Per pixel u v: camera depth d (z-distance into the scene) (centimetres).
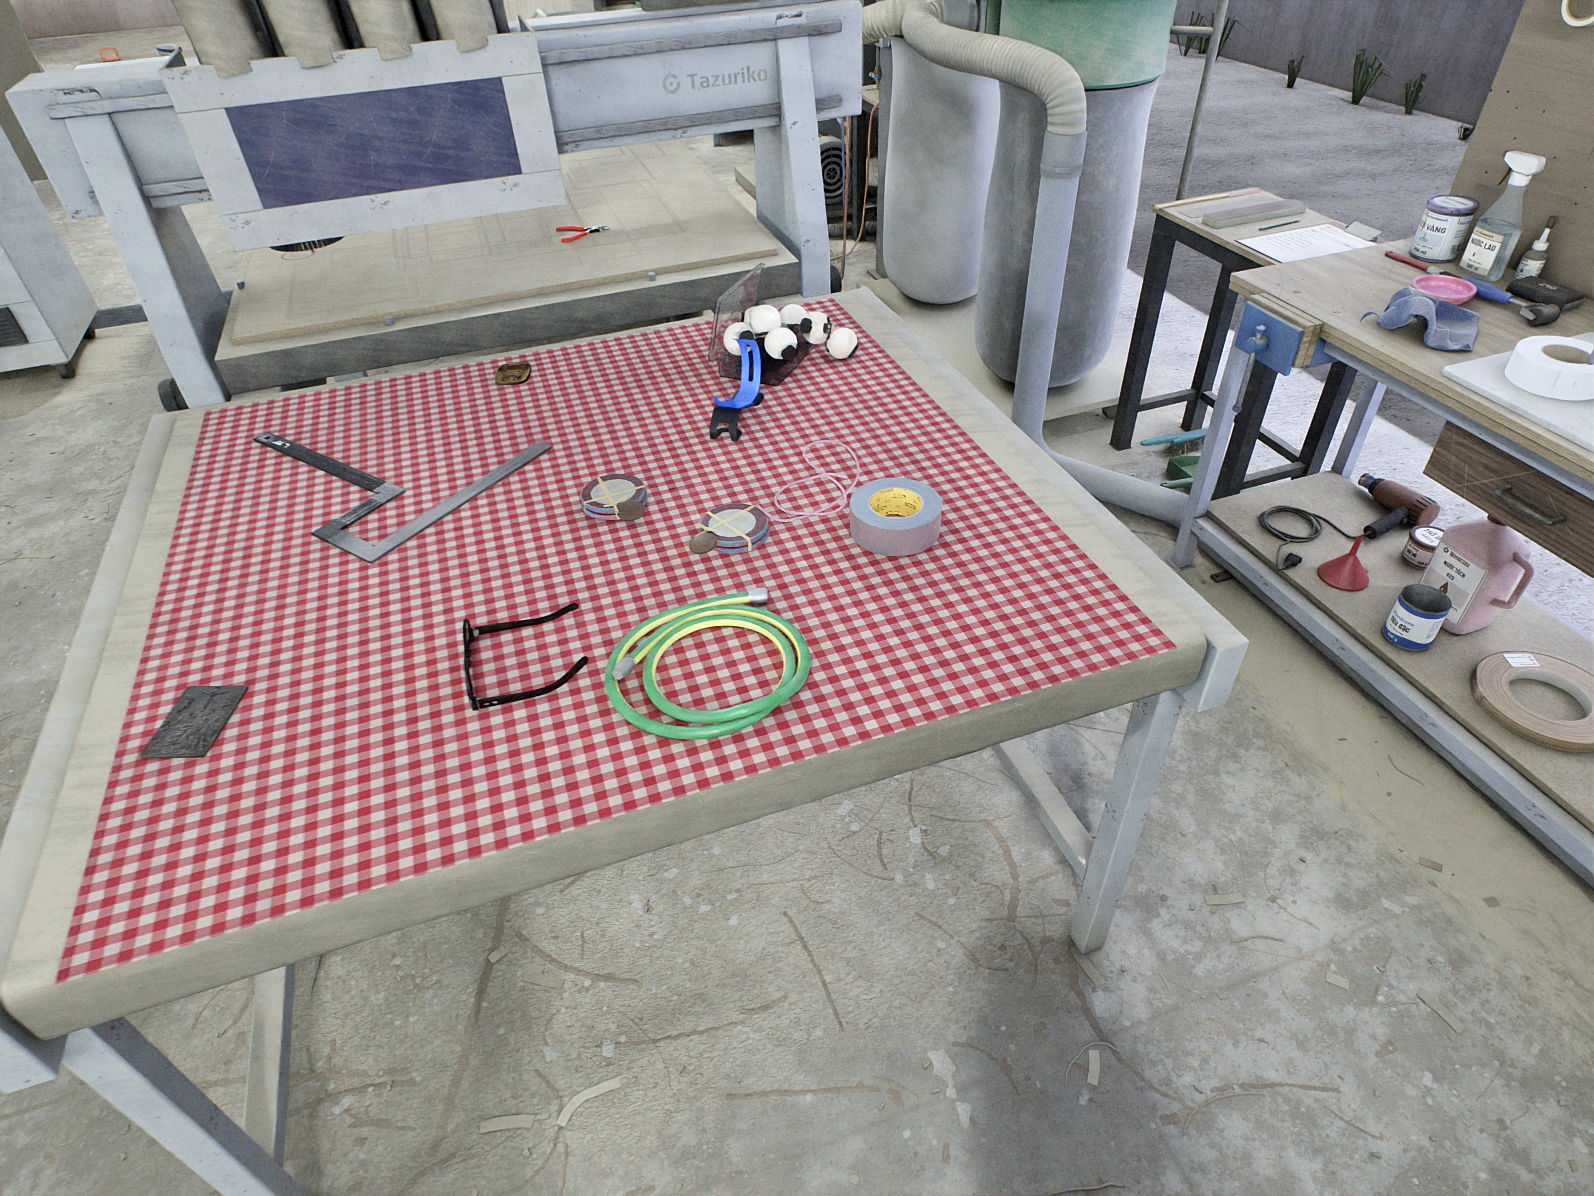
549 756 110.5
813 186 234.9
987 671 118.4
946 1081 167.6
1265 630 252.8
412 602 133.1
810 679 118.5
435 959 189.2
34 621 275.5
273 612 132.6
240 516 151.4
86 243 528.4
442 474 158.7
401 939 192.9
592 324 223.0
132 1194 158.7
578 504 150.3
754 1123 163.5
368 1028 178.9
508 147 201.7
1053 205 254.2
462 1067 172.7
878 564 135.7
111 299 463.5
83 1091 172.0
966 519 143.3
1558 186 205.2
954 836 206.8
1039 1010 176.7
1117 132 271.5
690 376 182.5
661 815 106.4
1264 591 243.0
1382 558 243.0
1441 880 194.1
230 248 513.1
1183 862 199.7
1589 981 176.9
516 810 104.7
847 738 110.8
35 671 259.0
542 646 125.1
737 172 561.6
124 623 132.2
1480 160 219.4
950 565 134.9
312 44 170.6
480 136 189.5
